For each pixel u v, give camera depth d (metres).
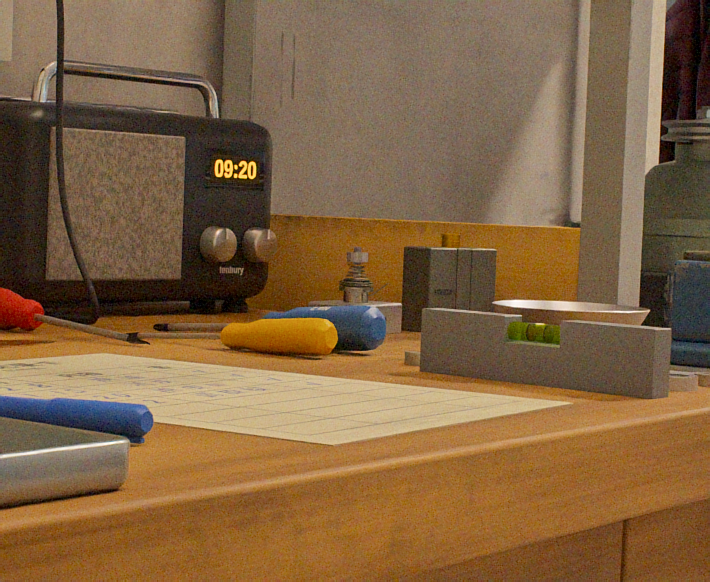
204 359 0.983
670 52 4.873
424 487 0.642
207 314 1.366
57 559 0.492
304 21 1.634
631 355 0.874
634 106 1.287
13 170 1.223
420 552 0.642
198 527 0.541
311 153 1.654
